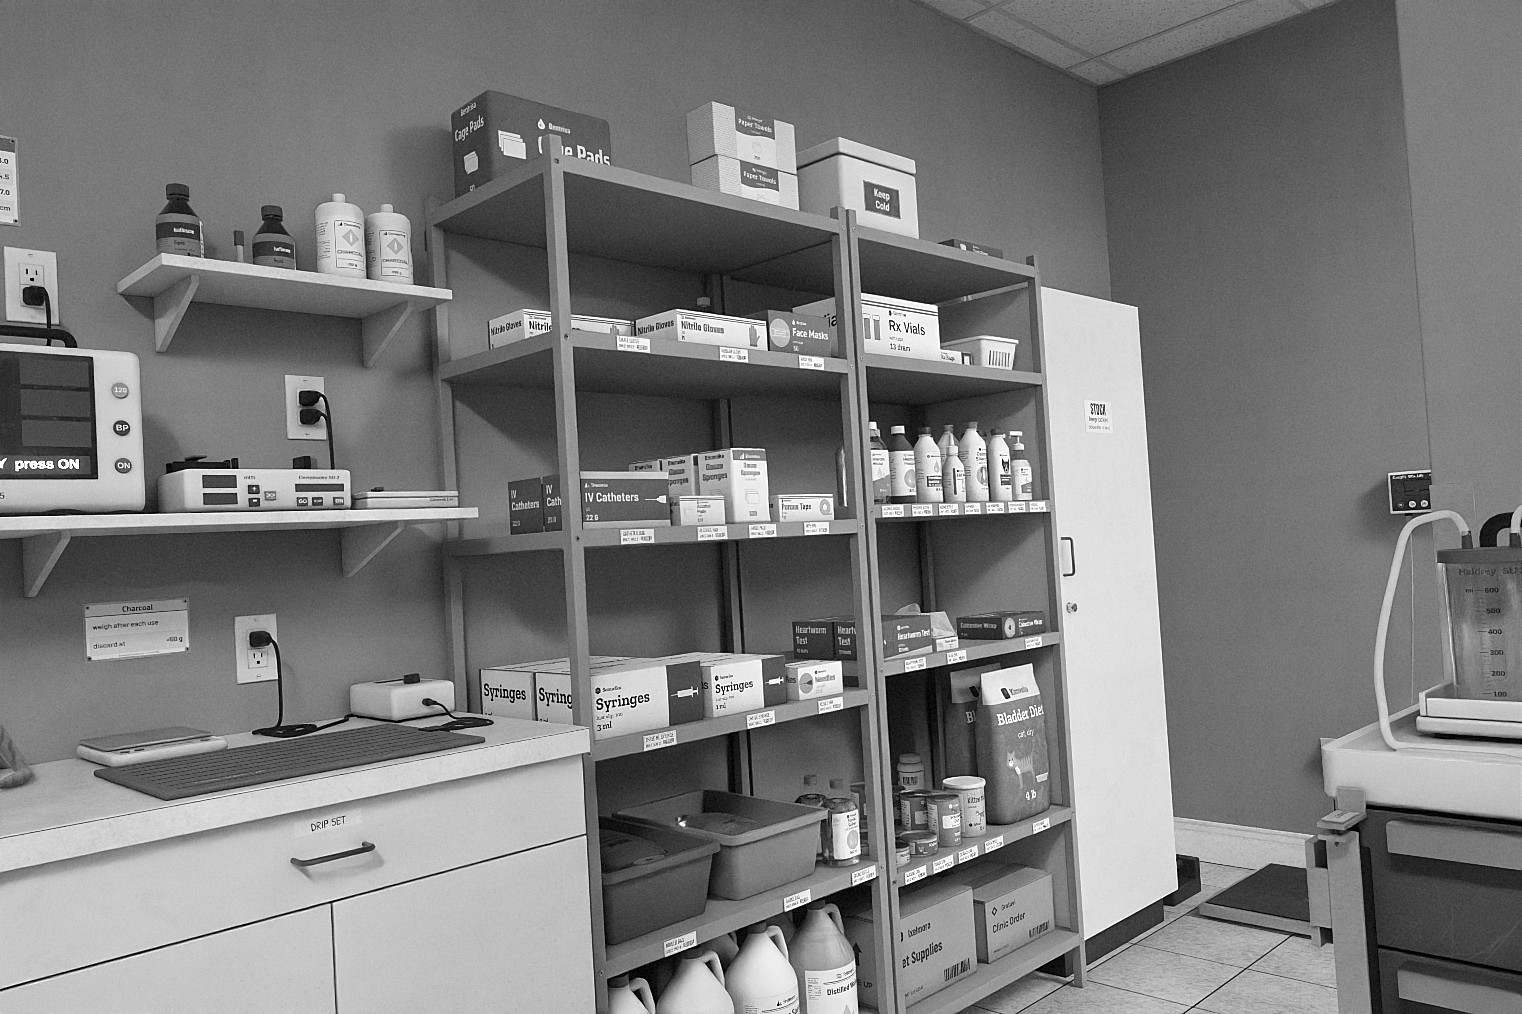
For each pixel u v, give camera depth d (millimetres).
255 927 1434
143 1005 1341
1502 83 1337
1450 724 1092
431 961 1595
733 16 2895
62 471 1613
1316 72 3655
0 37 1767
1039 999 2884
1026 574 3065
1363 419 3577
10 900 1256
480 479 2304
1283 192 3735
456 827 1635
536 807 1729
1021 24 3627
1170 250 4011
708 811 2591
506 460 2349
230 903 1415
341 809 1520
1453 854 923
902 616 2630
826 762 2961
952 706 2885
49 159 1803
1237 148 3838
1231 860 3887
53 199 1803
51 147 1806
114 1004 1320
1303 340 3700
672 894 2071
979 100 3652
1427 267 1396
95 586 1810
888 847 2434
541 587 2389
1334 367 3635
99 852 1319
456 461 2269
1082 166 4087
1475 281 1360
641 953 1964
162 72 1929
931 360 2652
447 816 1626
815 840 2336
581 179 2002
